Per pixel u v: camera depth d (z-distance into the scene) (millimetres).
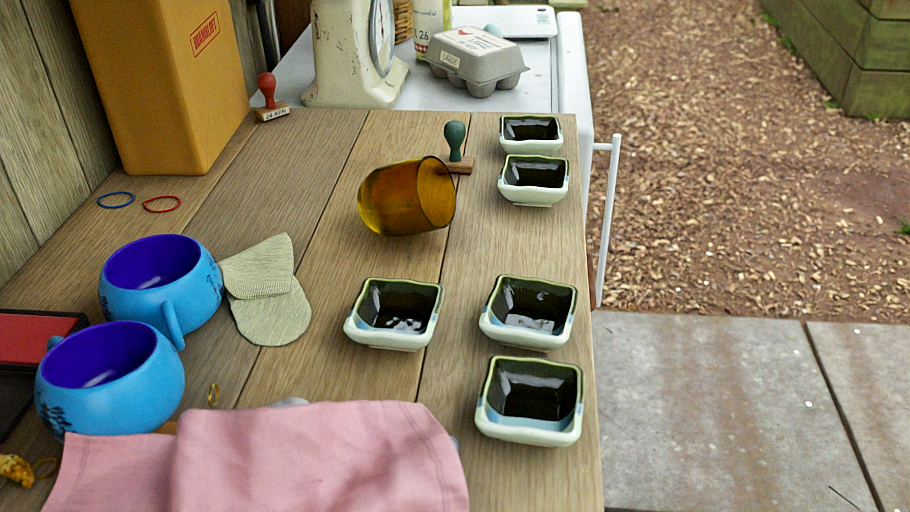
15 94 746
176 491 484
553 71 1264
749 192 2512
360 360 636
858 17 2866
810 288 2083
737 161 2662
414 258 756
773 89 3199
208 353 648
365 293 667
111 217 836
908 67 2796
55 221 821
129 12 786
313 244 781
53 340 588
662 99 3131
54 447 566
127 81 835
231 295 708
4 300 717
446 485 493
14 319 670
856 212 2392
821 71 3224
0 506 523
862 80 2846
